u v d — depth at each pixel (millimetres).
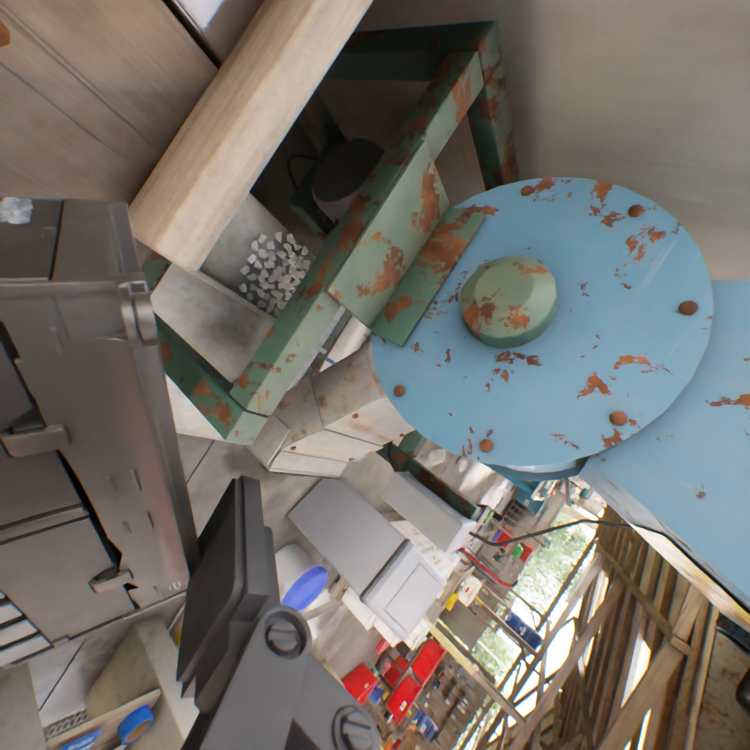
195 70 245
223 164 221
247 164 231
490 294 377
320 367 1463
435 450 3387
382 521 1870
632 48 439
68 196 229
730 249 608
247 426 407
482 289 383
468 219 462
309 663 75
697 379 325
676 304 338
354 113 864
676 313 336
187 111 252
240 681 60
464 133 719
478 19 511
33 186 216
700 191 548
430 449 3271
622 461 334
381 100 771
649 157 547
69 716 1538
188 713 1334
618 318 357
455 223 469
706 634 2698
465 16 518
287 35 220
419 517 689
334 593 3038
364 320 460
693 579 419
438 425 407
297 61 225
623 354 346
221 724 54
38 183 217
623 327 352
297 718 65
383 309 480
